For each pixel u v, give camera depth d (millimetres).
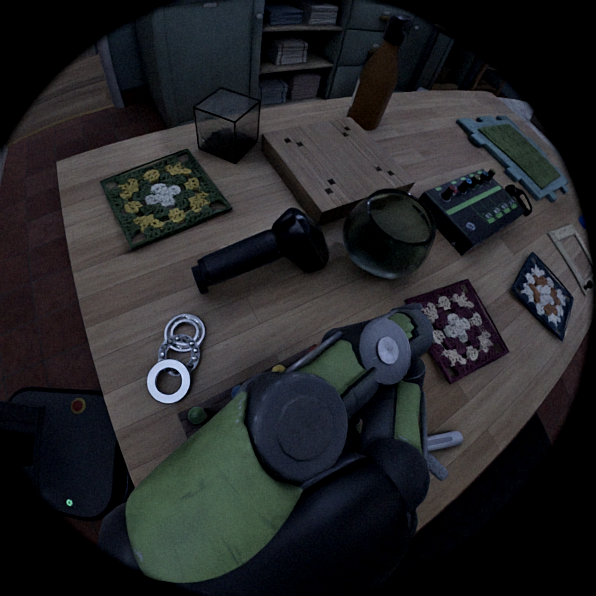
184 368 285
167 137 461
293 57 1563
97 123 1706
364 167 432
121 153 432
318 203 383
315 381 59
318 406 57
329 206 383
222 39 1237
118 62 1533
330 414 58
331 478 53
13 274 1168
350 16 1372
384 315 85
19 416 638
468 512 949
